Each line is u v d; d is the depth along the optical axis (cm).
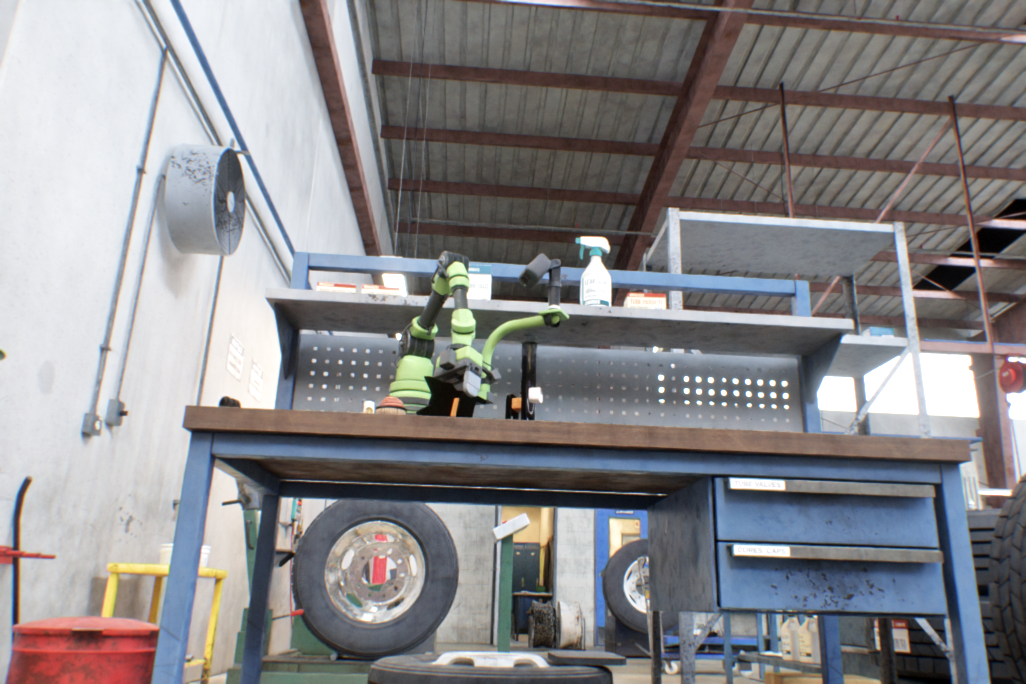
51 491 320.3
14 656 177.7
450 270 191.7
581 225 1566.4
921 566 163.2
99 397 357.6
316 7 698.0
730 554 160.9
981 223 1495.4
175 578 151.0
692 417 239.0
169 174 407.3
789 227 296.5
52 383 316.8
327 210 871.5
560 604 1003.6
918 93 1199.8
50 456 318.1
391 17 1082.1
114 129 358.8
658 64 1155.2
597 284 228.4
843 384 1897.9
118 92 360.9
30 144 292.8
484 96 1229.5
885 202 1469.4
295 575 481.8
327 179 862.5
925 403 277.3
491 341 203.6
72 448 335.5
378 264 243.2
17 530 291.7
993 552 216.0
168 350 436.0
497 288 1827.5
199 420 157.5
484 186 1437.2
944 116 1244.9
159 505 434.5
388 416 160.7
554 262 199.8
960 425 1895.6
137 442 401.3
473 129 1299.1
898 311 1894.5
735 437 165.0
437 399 170.5
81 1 324.1
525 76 1165.8
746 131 1290.3
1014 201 1449.3
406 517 496.4
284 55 652.7
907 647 289.8
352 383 234.0
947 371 1929.5
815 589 160.1
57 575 328.5
